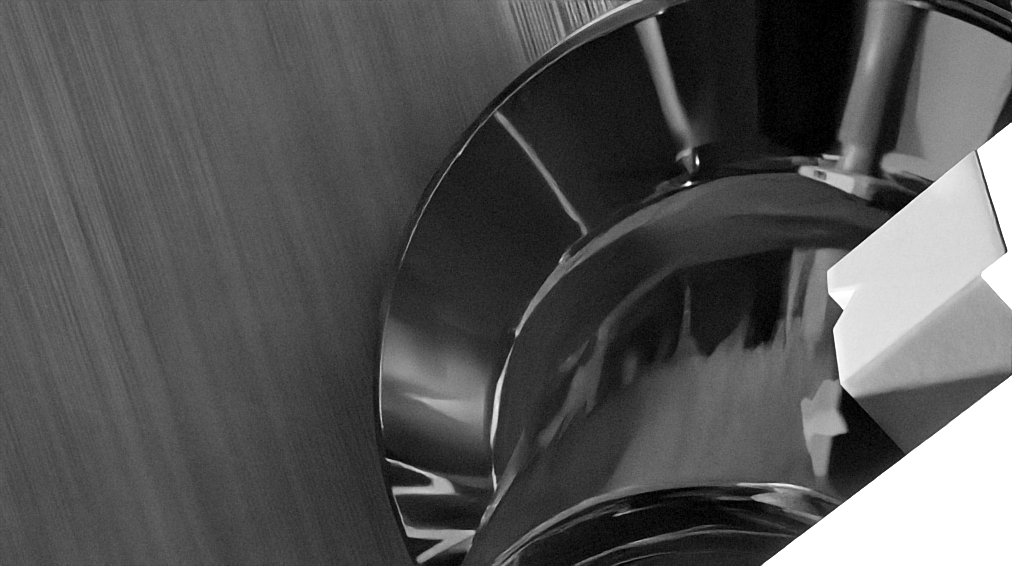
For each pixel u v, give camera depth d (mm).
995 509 72
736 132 162
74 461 193
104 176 188
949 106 162
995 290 112
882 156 161
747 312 135
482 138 171
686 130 164
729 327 133
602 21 170
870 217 157
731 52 165
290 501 191
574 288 162
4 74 187
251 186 186
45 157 188
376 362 176
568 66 169
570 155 167
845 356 117
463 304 170
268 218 186
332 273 186
